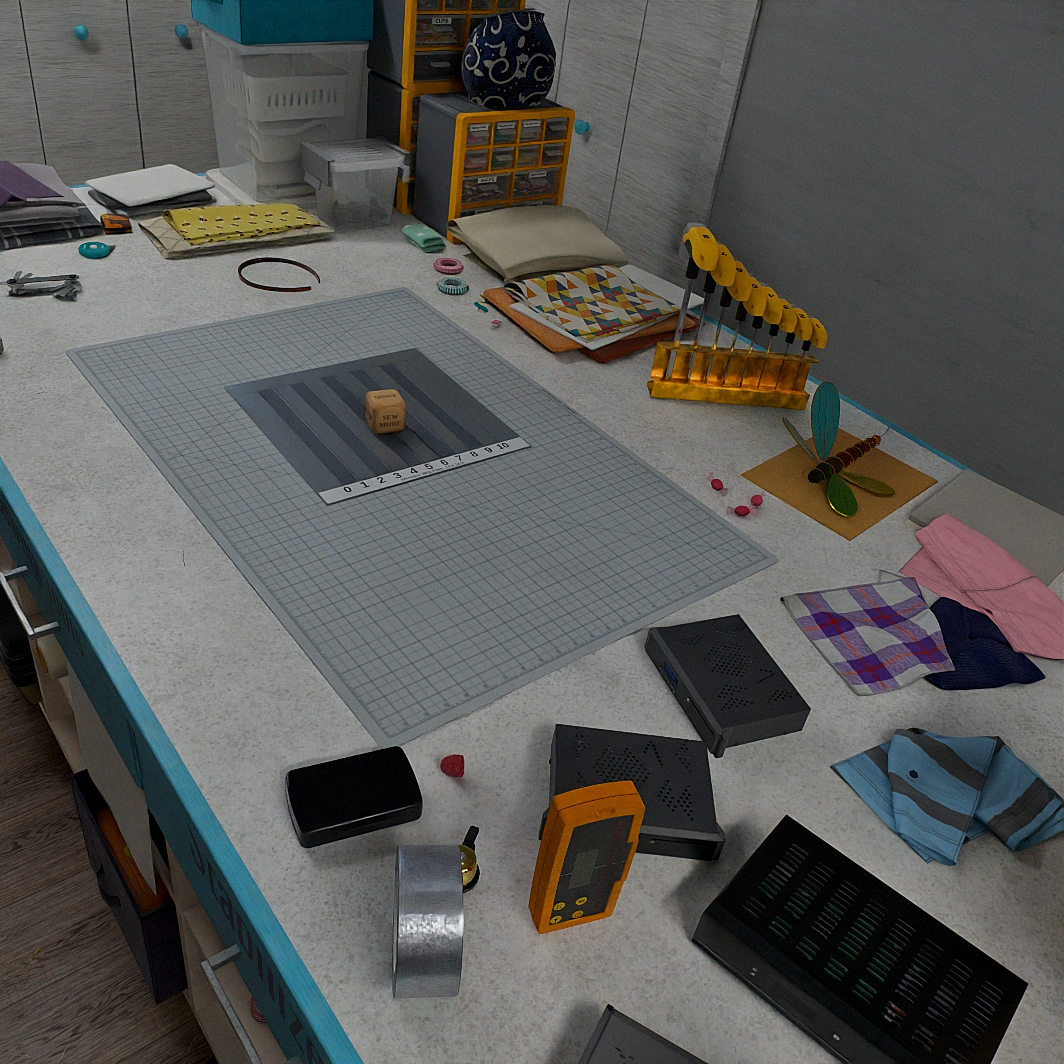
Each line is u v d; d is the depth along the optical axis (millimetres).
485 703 1047
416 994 748
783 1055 793
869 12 2049
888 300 2206
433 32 1977
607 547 1289
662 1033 795
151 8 2999
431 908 737
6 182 1805
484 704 1047
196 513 1235
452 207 1998
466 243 1931
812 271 2340
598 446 1484
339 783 917
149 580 1133
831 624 1219
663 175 2632
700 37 2411
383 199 2083
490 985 808
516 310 1763
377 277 1865
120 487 1261
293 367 1552
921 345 2175
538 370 1655
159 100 3157
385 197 2164
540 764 995
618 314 1783
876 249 2193
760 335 2518
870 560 1347
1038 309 1955
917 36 1986
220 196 2084
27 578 1382
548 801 960
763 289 1544
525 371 1647
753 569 1292
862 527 1403
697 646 1108
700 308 2650
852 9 2076
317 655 1070
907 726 1105
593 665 1117
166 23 3047
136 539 1186
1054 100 1823
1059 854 990
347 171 1931
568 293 1826
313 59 2121
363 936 827
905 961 816
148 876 1345
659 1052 743
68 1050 1564
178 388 1460
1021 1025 840
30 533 1170
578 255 1933
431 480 1357
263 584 1148
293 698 1022
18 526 1204
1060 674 1210
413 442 1424
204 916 1315
